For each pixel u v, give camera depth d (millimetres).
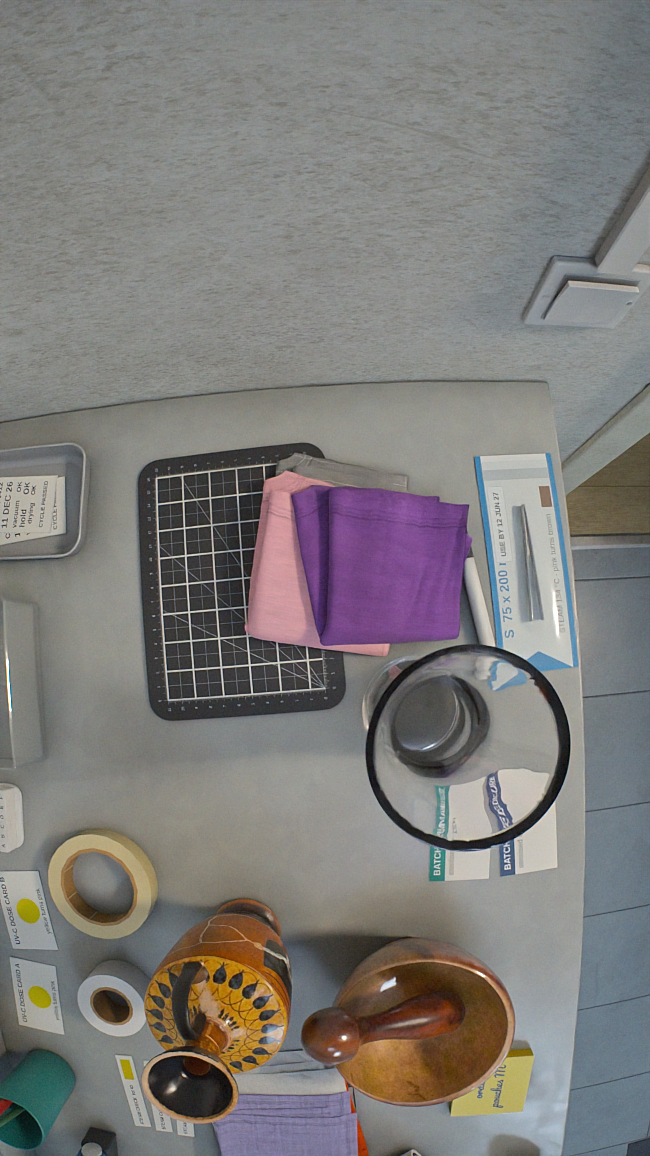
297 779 487
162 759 490
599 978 1300
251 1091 445
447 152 246
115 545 508
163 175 251
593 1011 1290
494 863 477
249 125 224
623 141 226
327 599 462
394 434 514
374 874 478
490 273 355
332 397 518
